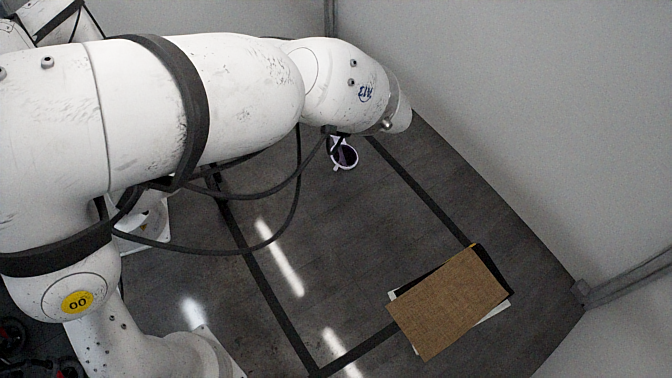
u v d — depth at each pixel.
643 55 0.289
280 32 0.869
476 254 0.590
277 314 0.541
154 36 0.138
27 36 0.241
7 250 0.103
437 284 0.560
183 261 0.593
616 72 0.335
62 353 1.181
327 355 0.502
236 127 0.171
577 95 0.408
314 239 0.622
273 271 0.586
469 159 0.712
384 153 0.736
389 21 0.717
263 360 0.496
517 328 0.513
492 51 0.515
